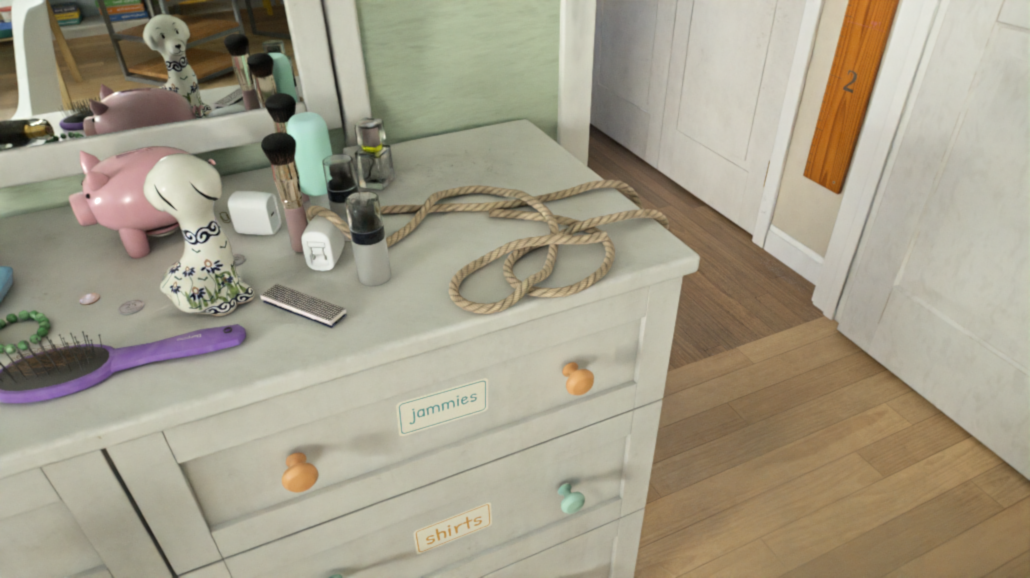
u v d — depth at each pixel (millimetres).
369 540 788
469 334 657
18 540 586
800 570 1290
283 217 823
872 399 1655
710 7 2176
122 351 605
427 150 977
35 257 758
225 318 661
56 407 565
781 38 1939
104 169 709
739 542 1341
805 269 2068
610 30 2744
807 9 1812
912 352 1641
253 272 726
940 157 1452
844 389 1685
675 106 2478
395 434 711
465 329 652
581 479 907
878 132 1627
